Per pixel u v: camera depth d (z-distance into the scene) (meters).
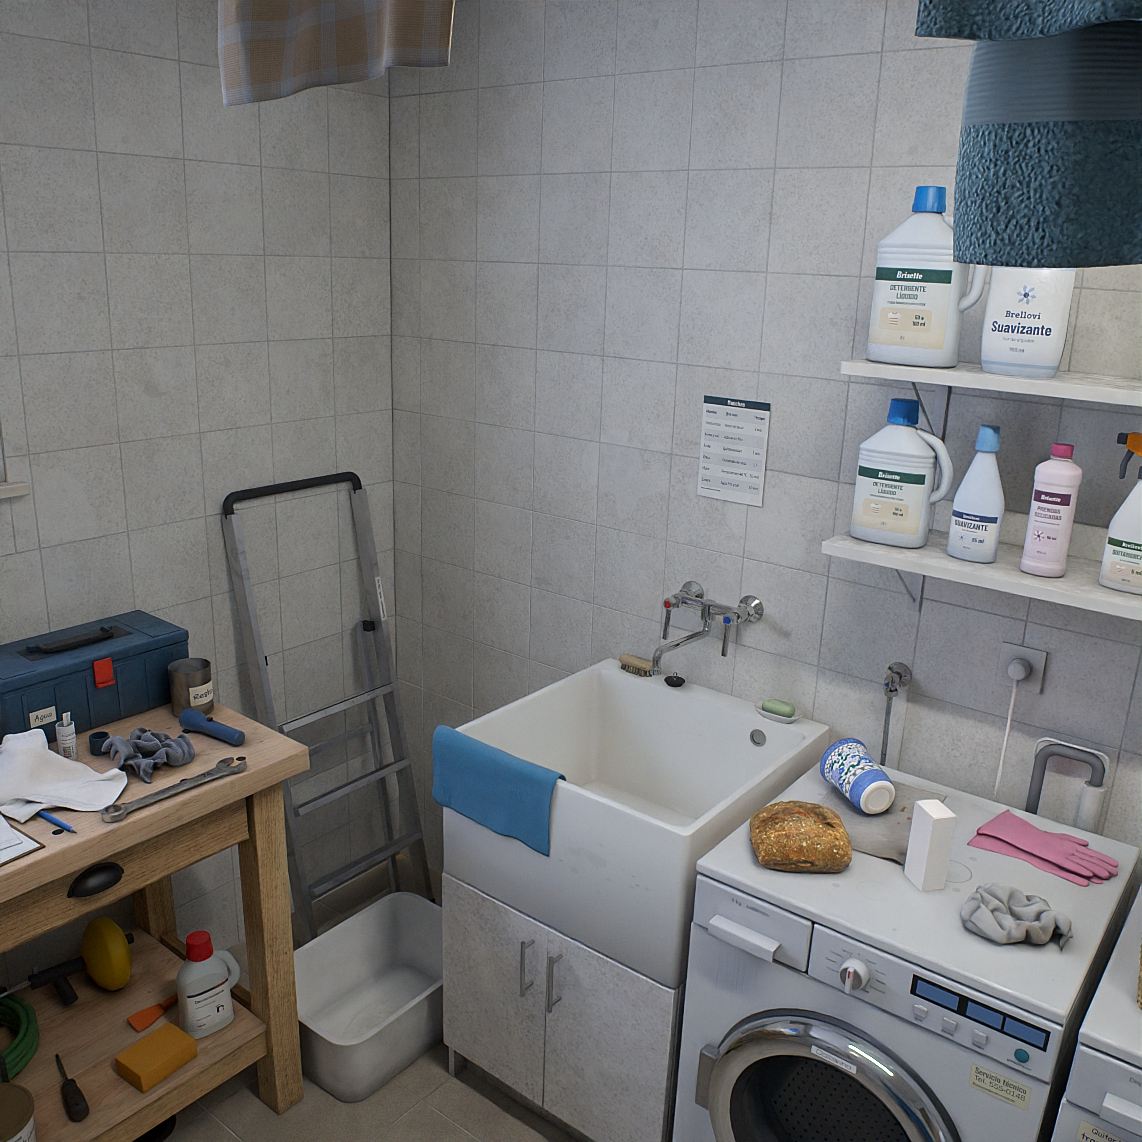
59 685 1.957
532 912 2.019
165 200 2.178
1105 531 1.771
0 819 1.687
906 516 1.797
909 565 1.748
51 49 1.925
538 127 2.328
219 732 1.998
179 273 2.241
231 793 1.874
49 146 1.964
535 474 2.553
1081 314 1.722
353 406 2.712
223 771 1.876
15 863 1.578
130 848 1.790
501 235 2.460
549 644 2.644
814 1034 1.600
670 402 2.267
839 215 1.944
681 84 2.087
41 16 1.897
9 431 2.021
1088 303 1.711
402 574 2.940
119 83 2.044
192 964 2.058
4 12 1.844
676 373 2.243
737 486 2.204
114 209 2.094
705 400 2.208
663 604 2.267
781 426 2.114
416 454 2.801
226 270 2.331
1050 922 1.505
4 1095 1.810
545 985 2.042
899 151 1.850
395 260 2.696
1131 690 1.798
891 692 2.034
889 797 1.853
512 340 2.508
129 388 2.205
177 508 2.360
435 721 2.987
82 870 1.722
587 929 1.933
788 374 2.080
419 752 3.063
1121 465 1.587
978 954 1.496
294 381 2.546
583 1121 2.061
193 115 2.186
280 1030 2.158
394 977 2.660
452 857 2.136
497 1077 2.205
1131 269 1.660
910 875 1.678
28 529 2.092
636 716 2.412
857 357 1.983
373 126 2.570
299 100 2.385
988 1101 1.476
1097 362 1.722
